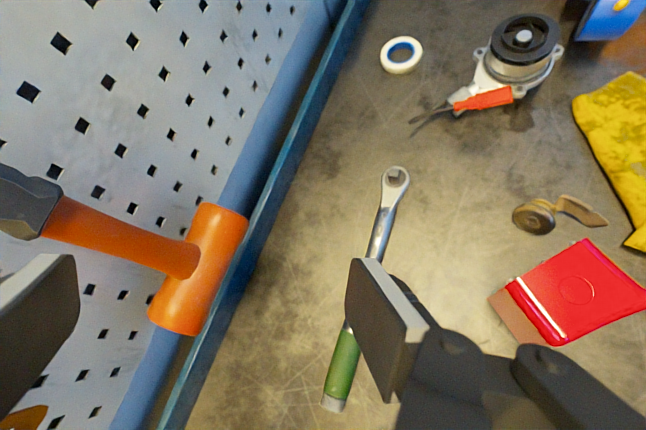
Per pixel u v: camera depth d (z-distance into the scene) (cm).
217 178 41.5
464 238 44.9
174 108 33.1
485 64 46.7
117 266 32.4
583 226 41.7
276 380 45.6
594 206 42.1
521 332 35.5
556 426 6.4
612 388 36.6
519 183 45.3
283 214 53.1
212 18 34.1
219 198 46.6
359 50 59.1
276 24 43.3
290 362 45.8
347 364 41.2
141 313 36.7
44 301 8.3
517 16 43.2
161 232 36.0
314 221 51.3
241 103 41.6
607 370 37.1
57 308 9.0
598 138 43.0
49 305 8.6
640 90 44.8
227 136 44.5
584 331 28.6
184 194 37.4
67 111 24.8
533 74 43.8
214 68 36.2
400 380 8.3
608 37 42.7
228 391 46.8
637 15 40.4
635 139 43.0
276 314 48.4
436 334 7.7
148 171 35.3
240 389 46.4
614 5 40.5
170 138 36.6
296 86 56.2
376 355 9.3
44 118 23.7
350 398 42.5
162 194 34.7
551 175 44.5
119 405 40.8
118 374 36.1
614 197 41.8
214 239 32.7
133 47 30.2
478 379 6.5
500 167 46.6
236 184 49.1
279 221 52.9
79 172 26.8
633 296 28.5
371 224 48.8
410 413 5.1
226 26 36.1
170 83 31.9
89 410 34.1
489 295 42.1
